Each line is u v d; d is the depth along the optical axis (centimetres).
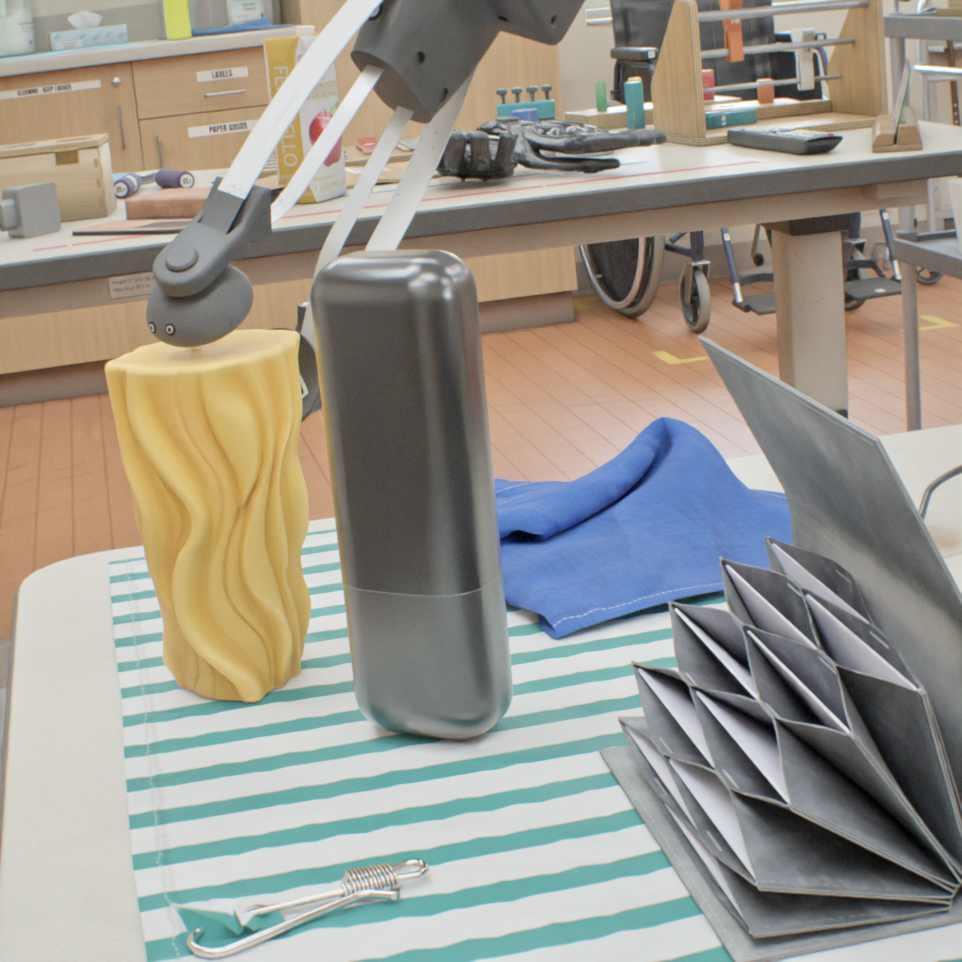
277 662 70.2
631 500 84.5
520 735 64.7
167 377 65.9
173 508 68.0
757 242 572.5
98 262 196.8
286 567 69.3
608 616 74.0
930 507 85.7
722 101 281.3
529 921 51.9
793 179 210.7
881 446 45.4
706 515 82.7
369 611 63.5
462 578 61.9
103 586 85.9
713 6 536.0
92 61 473.7
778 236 255.8
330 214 206.8
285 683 71.0
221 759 65.0
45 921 54.4
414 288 59.5
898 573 51.9
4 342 489.2
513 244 220.3
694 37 237.1
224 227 66.8
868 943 48.7
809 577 57.3
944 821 49.6
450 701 62.9
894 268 489.7
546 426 421.9
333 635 76.4
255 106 494.6
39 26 527.9
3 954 52.6
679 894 52.4
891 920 49.3
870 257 597.8
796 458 56.1
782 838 50.1
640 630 73.6
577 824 57.5
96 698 72.0
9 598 335.0
